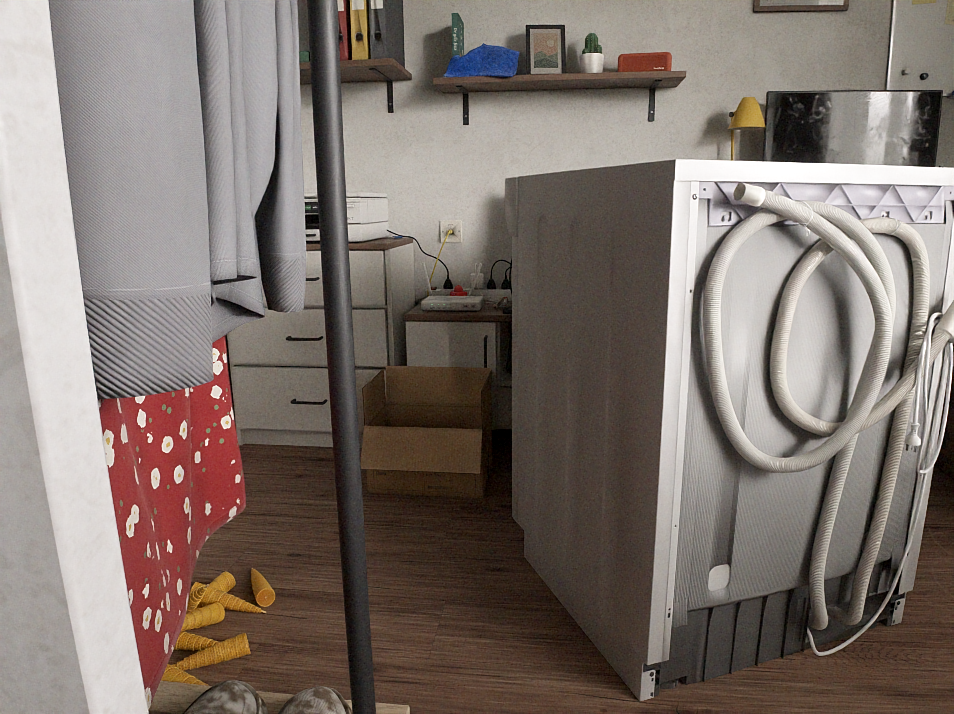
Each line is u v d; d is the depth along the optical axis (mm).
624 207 1030
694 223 928
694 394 992
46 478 220
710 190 929
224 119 508
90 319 373
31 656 239
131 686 262
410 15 2281
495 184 2374
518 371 1517
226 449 846
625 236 1040
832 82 2162
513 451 1589
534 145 2328
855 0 2098
